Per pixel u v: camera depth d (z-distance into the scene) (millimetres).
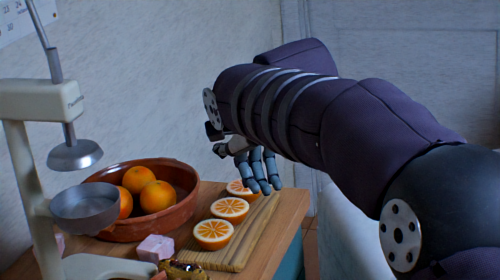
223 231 1273
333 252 1489
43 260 1200
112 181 1551
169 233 1385
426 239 368
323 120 482
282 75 605
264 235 1342
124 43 1729
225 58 2351
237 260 1243
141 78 1820
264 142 604
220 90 681
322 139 482
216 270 1248
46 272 1210
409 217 378
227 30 2354
